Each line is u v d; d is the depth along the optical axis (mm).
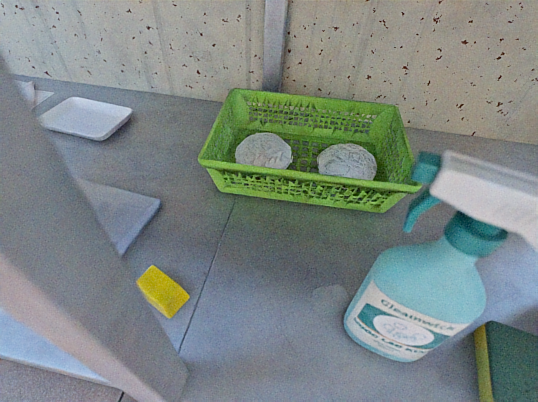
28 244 101
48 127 623
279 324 377
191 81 758
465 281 235
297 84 708
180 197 520
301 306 394
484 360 340
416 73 638
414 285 253
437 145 650
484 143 661
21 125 91
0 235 91
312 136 652
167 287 378
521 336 345
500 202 182
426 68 627
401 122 551
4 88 84
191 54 707
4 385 506
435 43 591
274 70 655
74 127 645
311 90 712
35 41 764
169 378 272
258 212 502
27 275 103
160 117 689
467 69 613
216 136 530
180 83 768
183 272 422
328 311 391
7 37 771
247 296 401
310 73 683
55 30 731
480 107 662
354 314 336
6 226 92
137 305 186
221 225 481
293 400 323
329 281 420
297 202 521
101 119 669
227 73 723
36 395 498
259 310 388
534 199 173
